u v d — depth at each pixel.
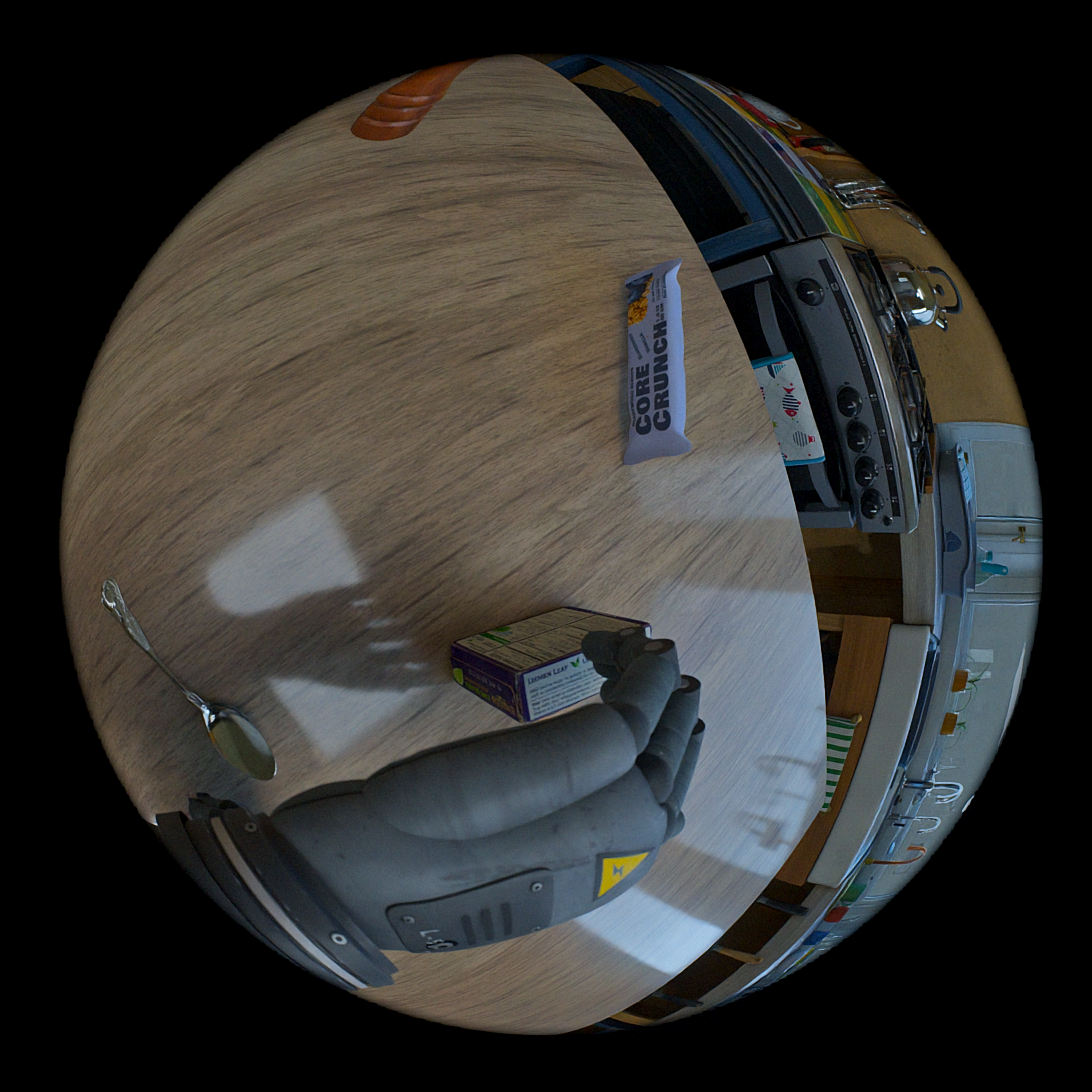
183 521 0.170
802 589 0.518
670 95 0.400
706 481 0.392
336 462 0.220
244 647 0.190
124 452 0.142
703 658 0.395
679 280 0.380
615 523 0.329
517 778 0.088
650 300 0.303
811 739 0.587
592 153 0.321
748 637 0.441
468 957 0.253
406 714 0.242
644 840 0.100
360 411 0.226
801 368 0.633
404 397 0.240
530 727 0.100
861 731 0.891
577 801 0.094
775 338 0.592
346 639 0.224
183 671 0.167
